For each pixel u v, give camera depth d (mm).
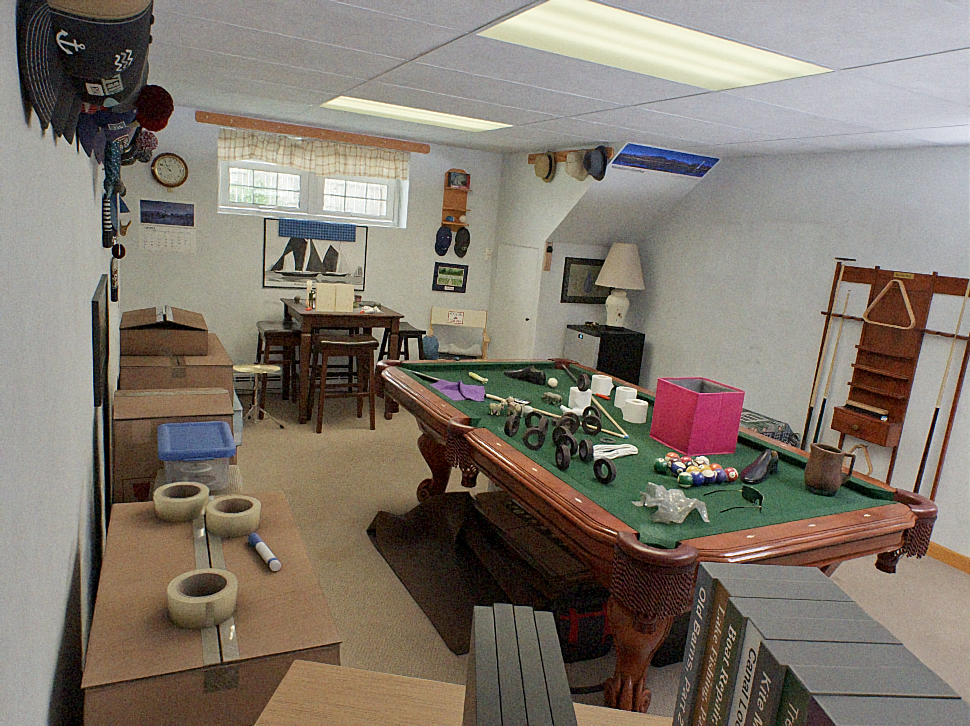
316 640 1098
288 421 5288
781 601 515
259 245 5715
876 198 4209
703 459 2727
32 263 858
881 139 3821
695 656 562
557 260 5972
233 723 1053
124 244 5267
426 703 643
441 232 6309
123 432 1944
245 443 4722
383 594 3011
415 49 2761
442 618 2860
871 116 3230
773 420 4776
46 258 991
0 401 649
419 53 2823
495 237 6674
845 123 3458
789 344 4783
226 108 5107
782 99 3045
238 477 1936
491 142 5682
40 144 943
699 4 1934
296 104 4572
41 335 930
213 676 1020
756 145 4477
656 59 2569
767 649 453
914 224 4005
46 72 800
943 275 3864
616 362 5879
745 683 486
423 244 6368
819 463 2551
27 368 809
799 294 4706
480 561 3360
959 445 3799
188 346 2664
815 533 2121
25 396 793
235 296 5719
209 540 1386
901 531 2344
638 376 6026
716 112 3487
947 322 3848
